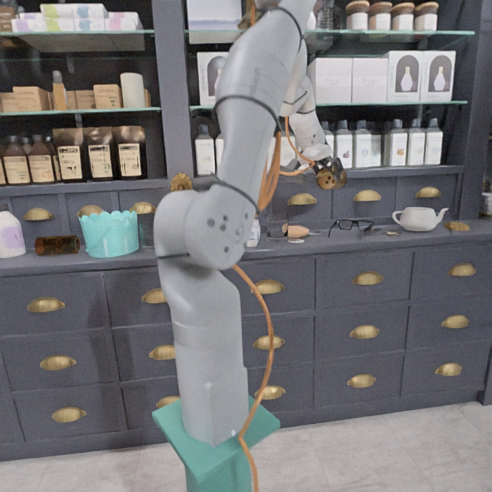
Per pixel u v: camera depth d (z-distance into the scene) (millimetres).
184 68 1123
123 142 1200
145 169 1297
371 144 1358
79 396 1148
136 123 1434
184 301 393
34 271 999
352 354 1238
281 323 1171
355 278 1161
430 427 1277
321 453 1189
